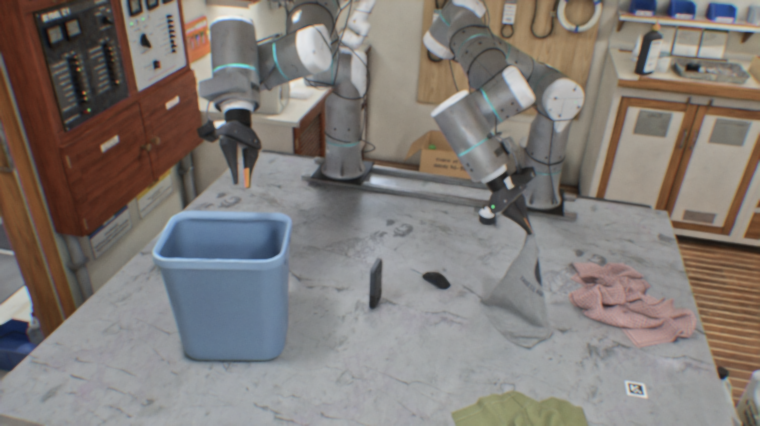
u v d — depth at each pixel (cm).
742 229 319.5
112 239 231.7
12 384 127.9
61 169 186.0
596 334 148.7
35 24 166.6
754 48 322.7
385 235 183.3
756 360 255.7
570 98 176.5
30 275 195.0
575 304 157.0
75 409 122.9
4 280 281.3
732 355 257.8
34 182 187.1
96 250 223.1
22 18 161.9
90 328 143.4
